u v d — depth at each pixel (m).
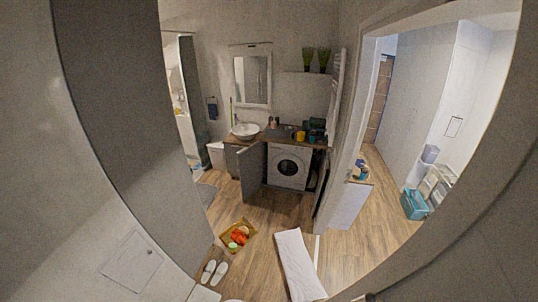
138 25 0.558
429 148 1.565
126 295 0.569
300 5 1.544
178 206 1.053
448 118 1.373
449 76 1.166
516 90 0.065
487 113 0.918
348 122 1.067
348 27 1.092
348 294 0.442
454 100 1.246
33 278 0.193
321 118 2.042
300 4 1.538
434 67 1.404
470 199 0.132
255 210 2.129
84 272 0.390
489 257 0.075
